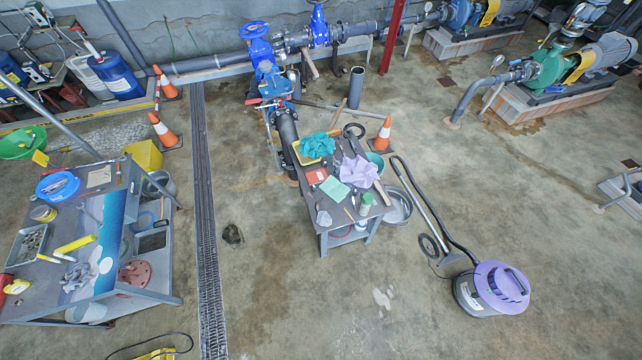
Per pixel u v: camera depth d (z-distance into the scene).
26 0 2.679
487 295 1.557
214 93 3.436
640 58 3.658
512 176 2.595
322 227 1.533
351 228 2.056
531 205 2.402
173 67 3.382
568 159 2.711
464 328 1.837
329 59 3.877
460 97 3.322
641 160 2.691
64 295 1.257
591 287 1.984
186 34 3.394
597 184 2.507
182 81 3.527
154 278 1.870
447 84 3.475
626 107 3.170
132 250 1.993
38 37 2.952
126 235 2.065
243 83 3.556
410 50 3.994
